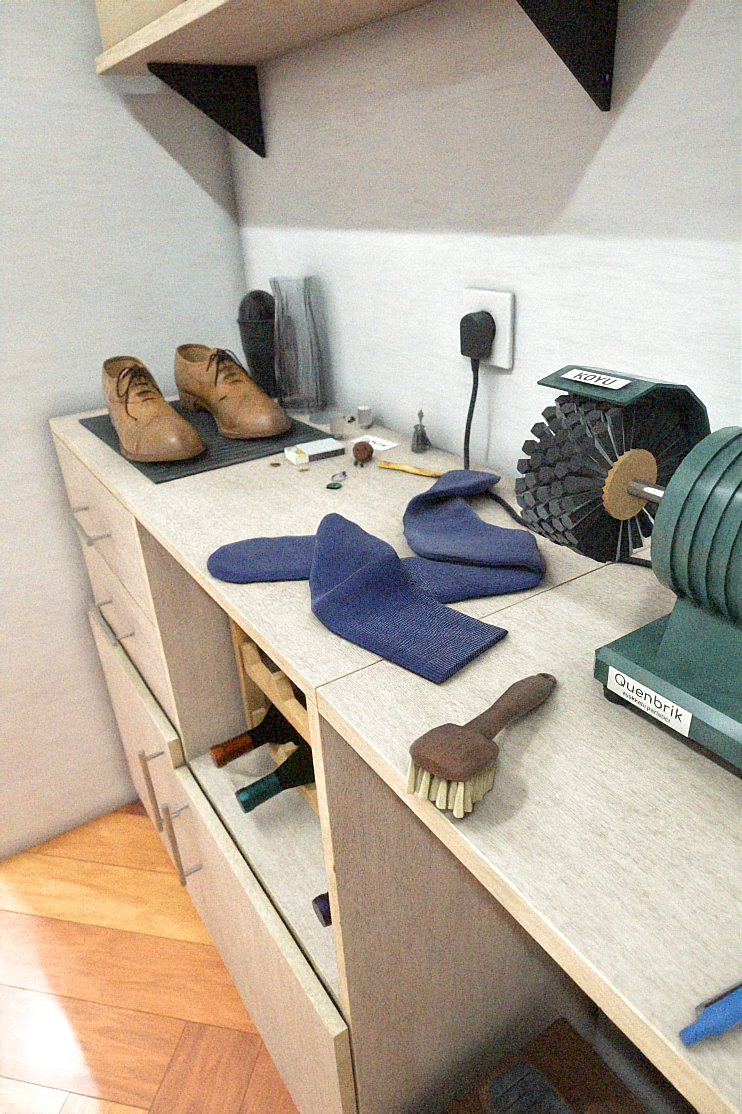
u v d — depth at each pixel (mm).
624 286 681
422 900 715
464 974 814
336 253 1076
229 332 1380
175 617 973
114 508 979
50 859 1516
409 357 998
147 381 1063
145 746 1259
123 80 1143
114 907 1405
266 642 601
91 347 1257
